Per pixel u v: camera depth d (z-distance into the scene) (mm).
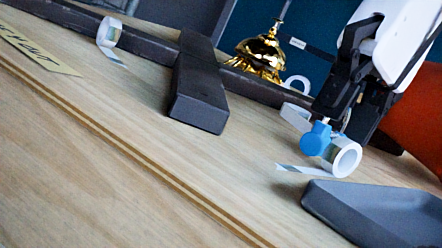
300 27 3129
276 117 800
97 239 495
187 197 441
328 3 3051
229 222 420
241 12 3350
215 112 583
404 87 706
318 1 3084
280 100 848
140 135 501
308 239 426
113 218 487
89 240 500
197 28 3787
